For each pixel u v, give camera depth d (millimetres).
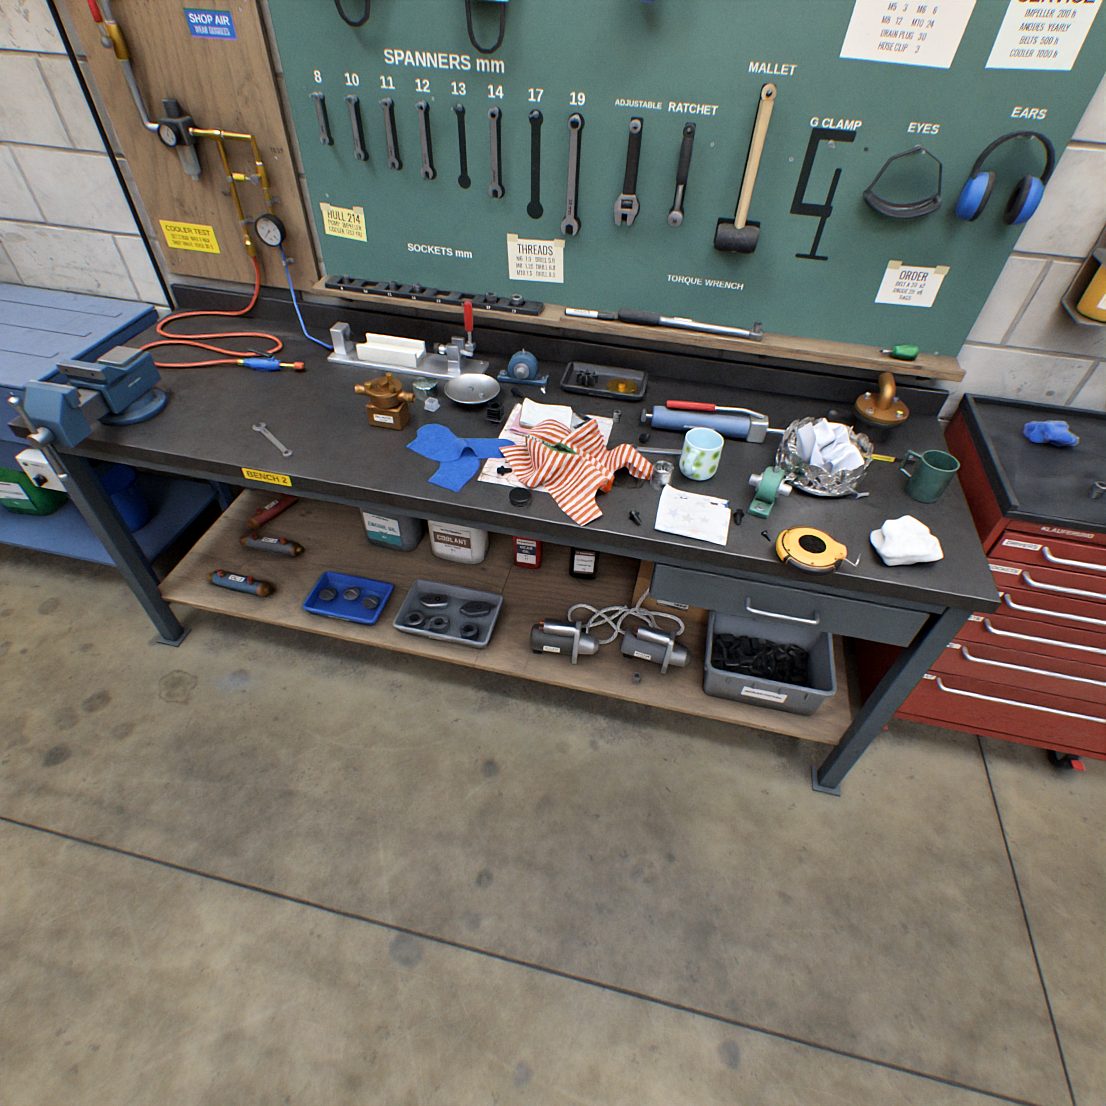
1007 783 1960
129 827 1791
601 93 1423
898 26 1240
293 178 1707
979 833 1850
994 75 1258
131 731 1994
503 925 1648
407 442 1583
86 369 1480
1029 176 1314
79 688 2095
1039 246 1453
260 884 1699
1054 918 1698
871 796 1918
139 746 1961
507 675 2180
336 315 1943
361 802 1860
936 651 1431
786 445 1471
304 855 1753
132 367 1575
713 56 1335
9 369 1738
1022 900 1727
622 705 2111
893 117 1337
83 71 1660
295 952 1592
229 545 2293
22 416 1376
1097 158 1324
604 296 1737
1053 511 1369
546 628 1922
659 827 1835
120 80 1635
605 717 2078
